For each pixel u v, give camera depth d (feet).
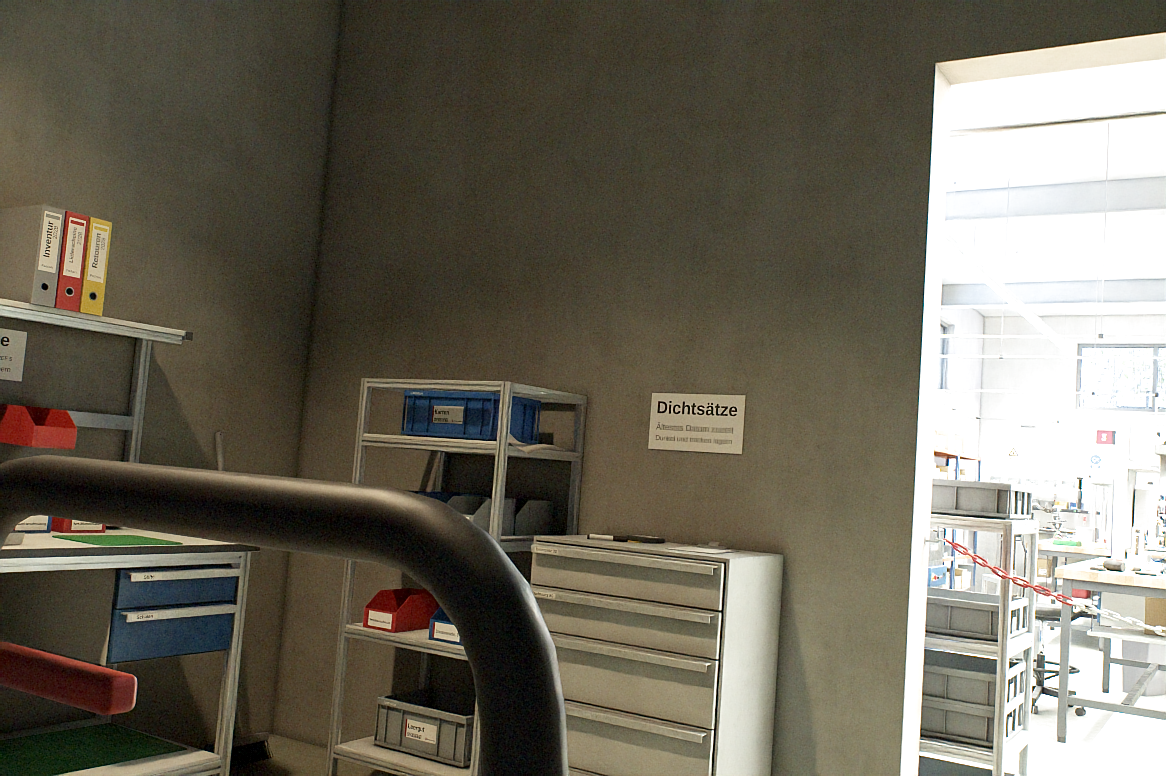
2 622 11.620
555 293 13.566
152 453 13.567
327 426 15.395
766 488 11.813
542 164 13.888
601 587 11.074
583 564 11.215
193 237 14.020
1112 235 36.057
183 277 13.903
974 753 11.267
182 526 1.314
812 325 11.736
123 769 11.002
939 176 11.536
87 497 1.402
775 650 11.471
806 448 11.622
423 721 12.297
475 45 14.701
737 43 12.589
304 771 13.625
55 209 11.402
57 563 10.141
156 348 13.585
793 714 11.385
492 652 1.043
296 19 15.426
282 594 15.424
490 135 14.393
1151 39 10.367
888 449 11.158
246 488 1.260
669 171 12.886
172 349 13.785
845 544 11.287
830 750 11.139
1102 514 35.000
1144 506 32.408
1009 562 11.287
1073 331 51.492
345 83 15.951
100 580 10.817
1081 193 30.416
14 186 12.003
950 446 42.865
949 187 31.905
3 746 11.463
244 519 1.244
